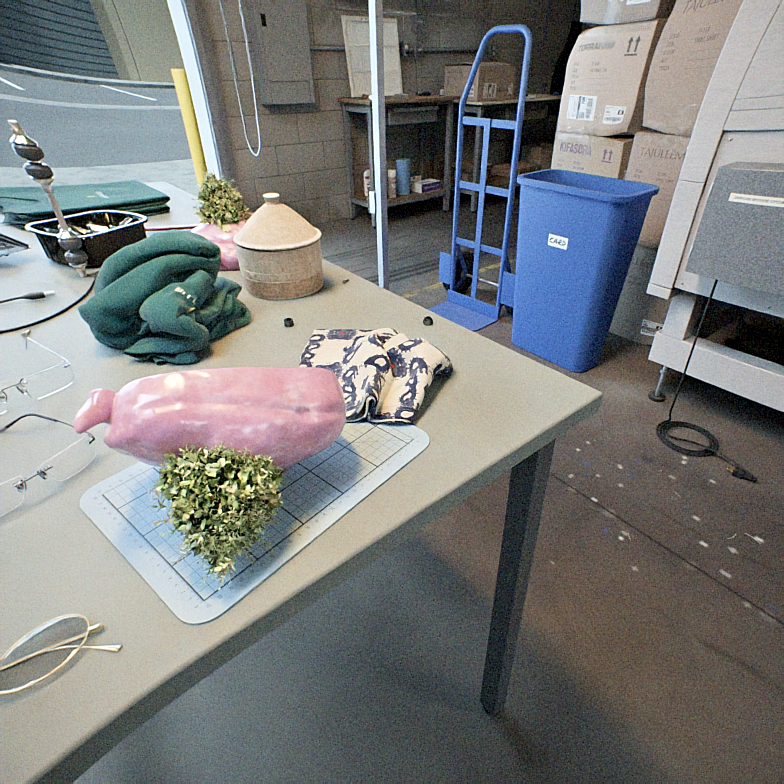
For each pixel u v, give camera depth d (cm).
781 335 253.4
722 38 185.5
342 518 47.7
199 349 73.8
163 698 36.4
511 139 526.9
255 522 42.2
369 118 370.6
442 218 440.2
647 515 153.7
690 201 161.4
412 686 111.8
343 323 83.1
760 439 184.8
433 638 120.8
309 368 48.4
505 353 74.7
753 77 142.2
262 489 42.5
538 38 498.0
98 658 37.1
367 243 380.2
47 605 40.7
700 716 109.0
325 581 43.2
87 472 53.0
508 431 58.9
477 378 68.8
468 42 447.1
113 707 34.6
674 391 211.0
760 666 118.1
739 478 167.6
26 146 86.9
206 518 40.0
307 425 45.9
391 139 435.9
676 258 170.4
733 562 140.0
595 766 101.0
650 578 135.2
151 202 138.1
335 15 365.6
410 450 55.6
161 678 35.8
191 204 148.6
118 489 50.6
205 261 76.9
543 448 68.3
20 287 94.3
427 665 115.5
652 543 144.9
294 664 115.7
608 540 145.6
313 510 48.2
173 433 41.3
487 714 107.3
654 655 118.2
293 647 119.0
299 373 47.6
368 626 123.3
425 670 114.6
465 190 452.0
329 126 395.1
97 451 55.8
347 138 399.6
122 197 138.7
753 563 140.0
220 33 325.5
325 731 104.6
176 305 68.9
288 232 87.0
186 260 74.8
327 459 54.3
